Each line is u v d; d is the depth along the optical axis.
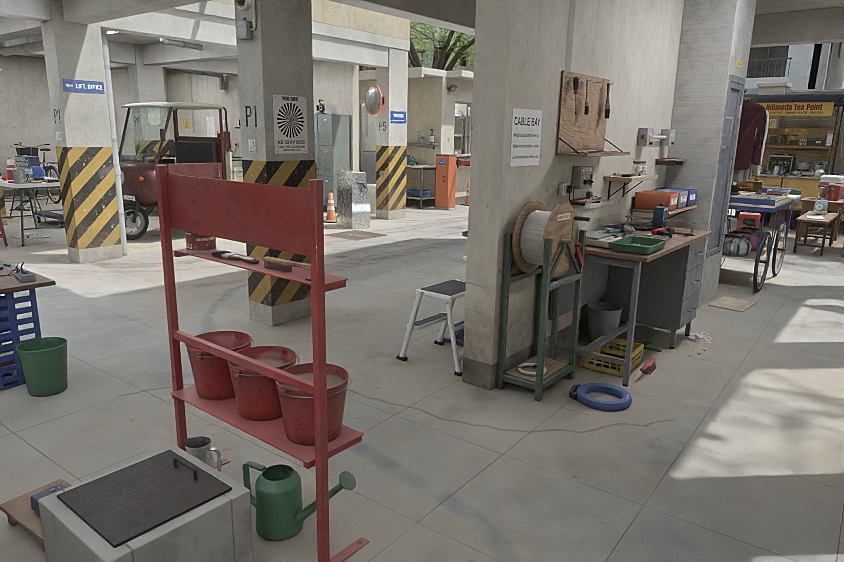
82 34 6.132
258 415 2.174
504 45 3.063
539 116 3.411
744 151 5.820
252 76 4.198
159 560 1.737
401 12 5.195
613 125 4.234
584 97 3.783
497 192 3.234
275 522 2.154
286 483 2.154
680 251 4.092
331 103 10.984
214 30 7.248
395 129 9.954
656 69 4.701
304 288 4.730
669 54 4.870
